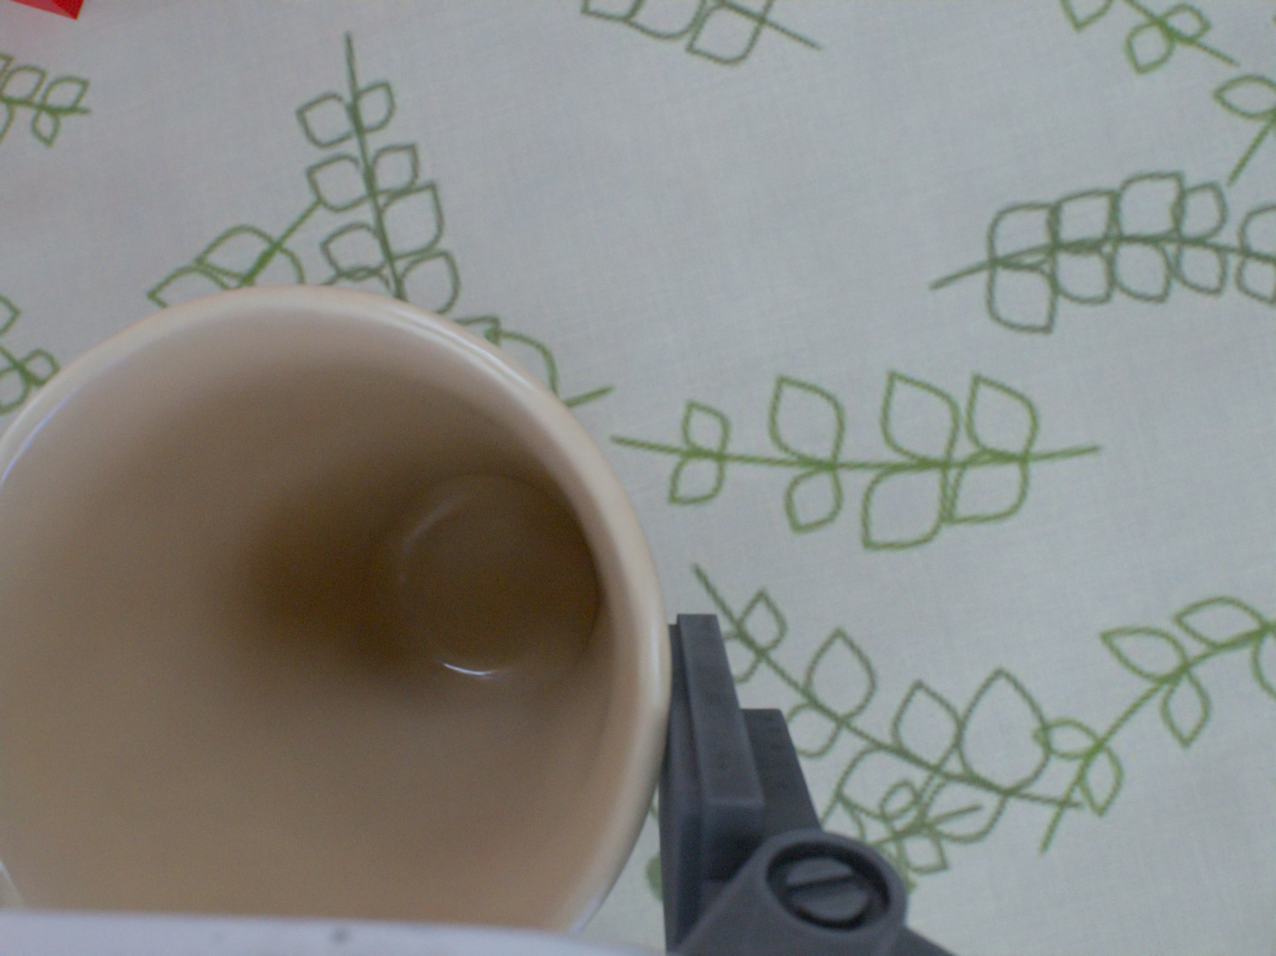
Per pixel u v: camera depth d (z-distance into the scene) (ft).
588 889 0.265
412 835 0.392
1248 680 0.558
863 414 0.585
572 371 0.604
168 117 0.637
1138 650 0.564
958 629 0.575
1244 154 0.568
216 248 0.630
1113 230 0.574
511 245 0.610
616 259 0.603
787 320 0.592
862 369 0.586
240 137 0.631
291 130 0.628
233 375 0.317
